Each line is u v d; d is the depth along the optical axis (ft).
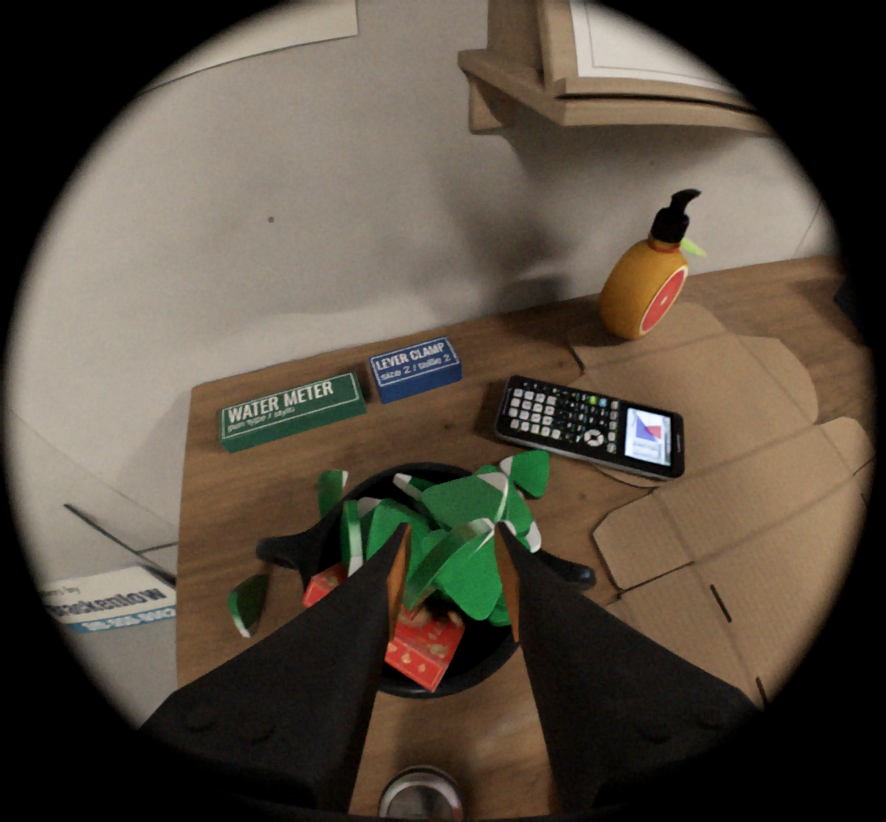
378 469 1.230
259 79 0.801
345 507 0.754
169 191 0.933
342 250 1.240
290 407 1.286
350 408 1.305
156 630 3.167
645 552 1.040
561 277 1.608
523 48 0.724
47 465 1.559
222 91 0.793
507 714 0.844
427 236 1.288
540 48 0.671
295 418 1.259
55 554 2.196
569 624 0.247
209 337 1.345
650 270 1.225
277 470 1.239
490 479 0.706
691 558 1.022
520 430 1.236
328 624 0.253
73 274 0.995
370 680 0.252
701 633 0.907
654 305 1.312
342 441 1.294
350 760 0.190
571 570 0.750
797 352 1.470
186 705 0.164
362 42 0.801
